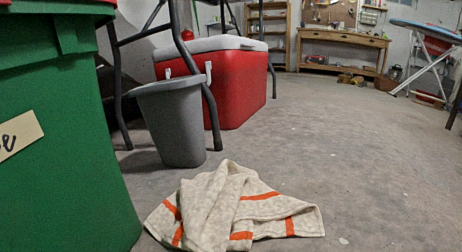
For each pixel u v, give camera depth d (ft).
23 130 0.327
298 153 1.892
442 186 1.564
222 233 0.992
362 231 1.155
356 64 10.878
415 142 2.377
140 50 2.178
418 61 9.349
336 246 1.077
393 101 5.012
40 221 0.457
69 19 0.298
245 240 1.020
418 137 2.571
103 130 0.672
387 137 2.397
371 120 2.974
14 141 0.309
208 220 1.057
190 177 1.598
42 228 0.468
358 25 8.942
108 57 1.723
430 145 2.369
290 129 2.410
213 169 1.681
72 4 0.266
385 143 2.221
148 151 2.080
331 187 1.480
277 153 1.888
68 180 0.557
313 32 8.813
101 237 0.788
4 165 0.297
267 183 1.512
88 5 0.310
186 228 0.935
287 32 9.564
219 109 2.202
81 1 0.284
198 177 1.419
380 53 9.682
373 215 1.258
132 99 3.751
